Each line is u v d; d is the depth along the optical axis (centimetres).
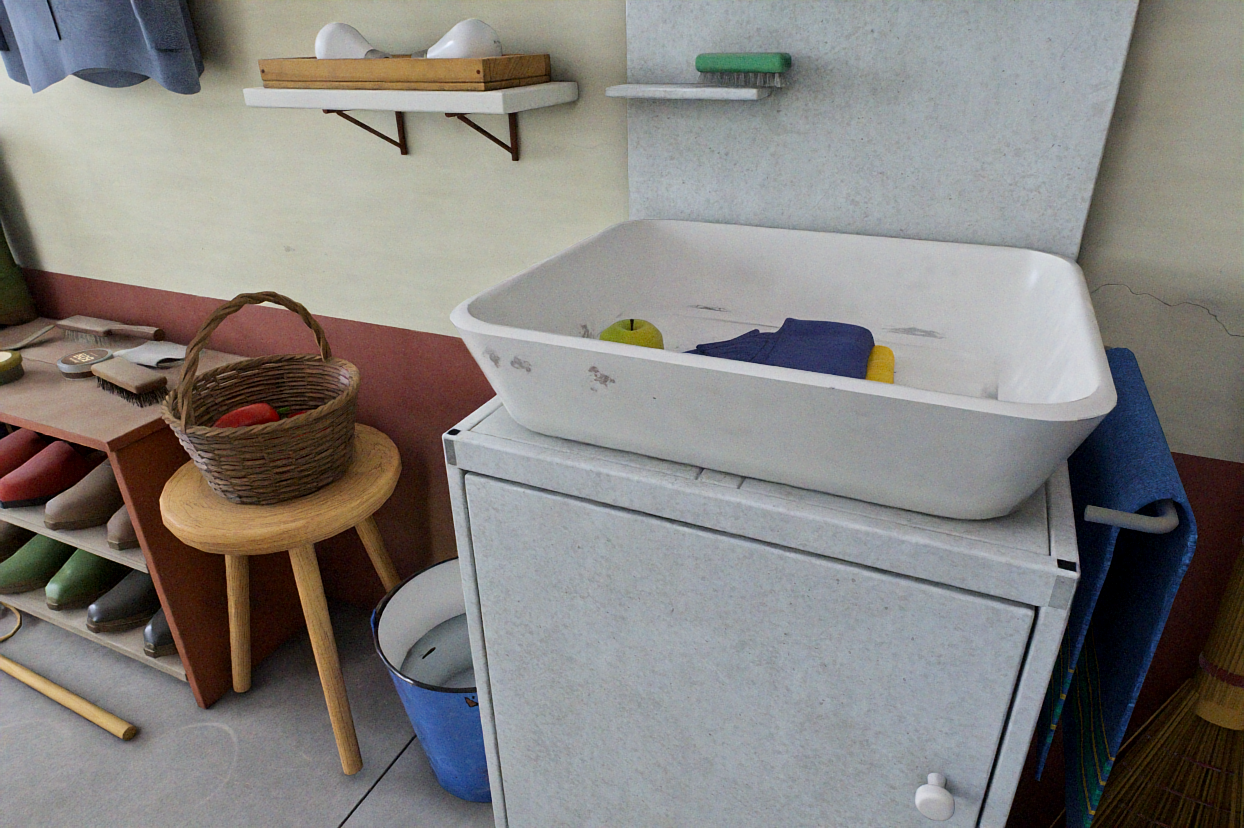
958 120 71.6
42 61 106.8
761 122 79.0
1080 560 58.2
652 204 87.6
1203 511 78.9
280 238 117.5
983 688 51.3
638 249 86.4
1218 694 74.1
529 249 99.7
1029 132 69.7
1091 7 64.3
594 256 79.2
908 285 76.9
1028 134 69.8
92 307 145.2
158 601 136.2
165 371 124.8
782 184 80.7
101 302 143.4
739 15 75.7
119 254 135.3
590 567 61.9
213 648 126.3
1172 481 48.6
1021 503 49.7
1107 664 61.1
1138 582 56.7
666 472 57.1
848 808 60.9
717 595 57.6
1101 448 57.5
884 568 50.8
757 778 63.8
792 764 61.5
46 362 129.3
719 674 60.8
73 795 113.2
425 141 99.6
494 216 99.9
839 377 47.2
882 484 50.6
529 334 55.1
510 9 87.6
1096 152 68.2
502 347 56.6
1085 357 50.0
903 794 58.0
